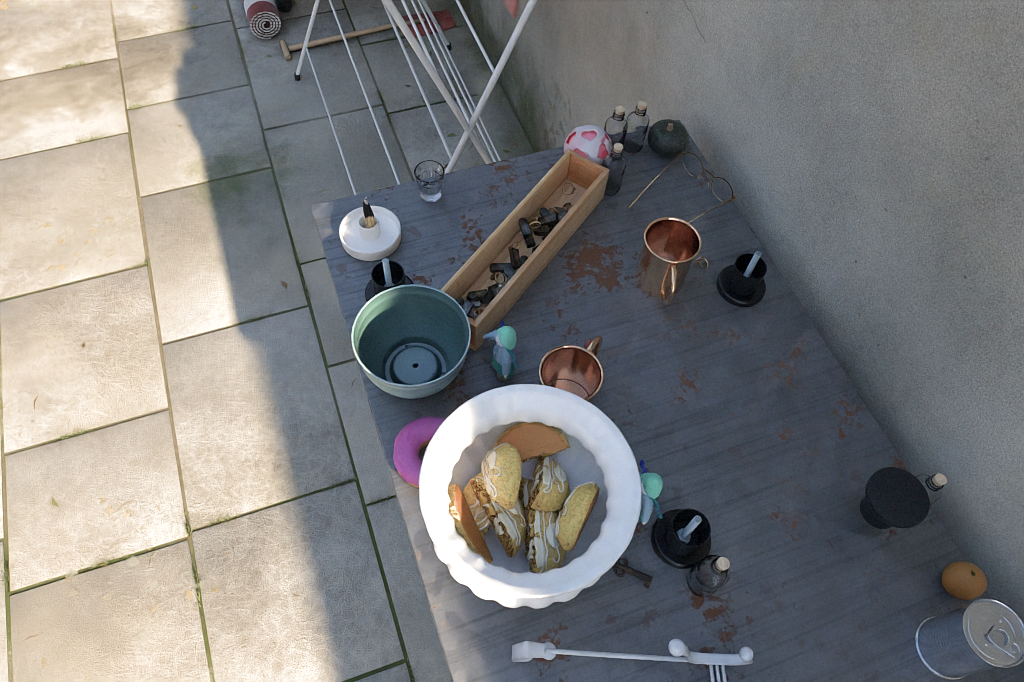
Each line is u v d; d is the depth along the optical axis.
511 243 1.235
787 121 1.179
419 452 1.050
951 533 1.079
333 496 1.812
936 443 1.060
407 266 1.211
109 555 1.715
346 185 2.314
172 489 1.801
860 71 1.004
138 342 2.001
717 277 1.223
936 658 0.910
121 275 2.108
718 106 1.351
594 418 0.882
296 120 2.446
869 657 0.937
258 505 1.792
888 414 1.141
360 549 1.750
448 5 2.785
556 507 0.888
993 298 0.901
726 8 1.247
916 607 0.971
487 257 1.181
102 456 1.835
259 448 1.865
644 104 1.284
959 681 0.927
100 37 2.613
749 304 1.195
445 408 1.086
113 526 1.749
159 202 2.247
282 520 1.776
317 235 2.211
